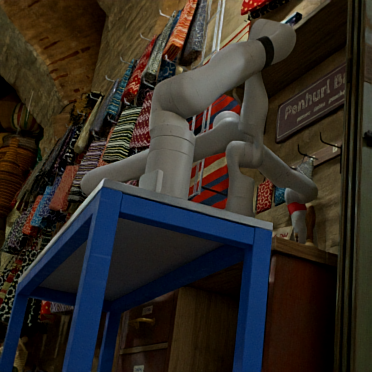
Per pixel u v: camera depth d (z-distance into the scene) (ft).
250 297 3.500
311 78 7.816
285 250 4.249
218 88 4.383
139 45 14.053
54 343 14.750
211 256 4.170
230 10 10.767
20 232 15.702
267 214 7.847
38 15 18.972
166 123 4.130
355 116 4.305
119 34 15.541
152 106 4.263
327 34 7.149
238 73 4.597
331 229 6.588
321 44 7.336
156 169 3.995
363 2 4.580
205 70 4.322
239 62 4.613
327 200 6.794
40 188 15.869
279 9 9.154
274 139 8.244
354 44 4.534
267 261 3.612
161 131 4.097
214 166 9.459
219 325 5.589
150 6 13.901
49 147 18.833
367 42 4.450
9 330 5.838
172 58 9.606
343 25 6.965
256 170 8.433
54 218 13.498
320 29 7.081
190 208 3.517
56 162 14.332
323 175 6.984
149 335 5.771
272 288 4.193
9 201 19.349
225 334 5.593
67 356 3.067
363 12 4.545
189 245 4.169
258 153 5.527
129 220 3.831
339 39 7.207
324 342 4.256
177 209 3.489
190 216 3.509
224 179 9.041
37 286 5.547
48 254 4.650
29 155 21.580
